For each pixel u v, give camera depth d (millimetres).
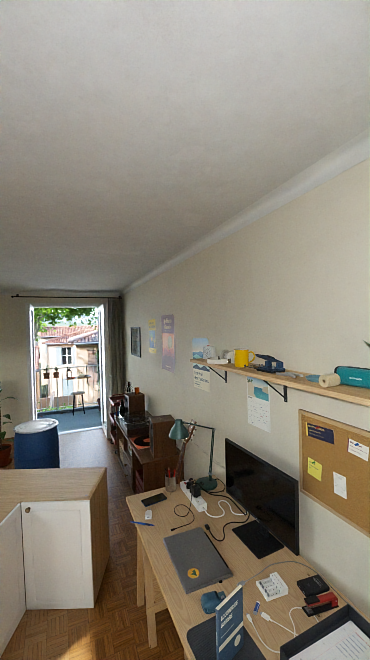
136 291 4285
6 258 2600
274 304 1525
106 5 572
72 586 1825
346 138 1022
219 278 2045
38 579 1820
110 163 1148
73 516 1824
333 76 757
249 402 1750
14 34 622
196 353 2423
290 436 1439
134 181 1297
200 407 2382
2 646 1558
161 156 1111
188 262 2530
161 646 1590
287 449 1460
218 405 2104
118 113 877
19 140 985
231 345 1923
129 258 2748
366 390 951
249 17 603
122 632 1671
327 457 1217
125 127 941
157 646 1590
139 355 4192
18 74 725
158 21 608
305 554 1359
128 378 4965
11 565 1689
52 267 3040
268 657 904
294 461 1416
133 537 2464
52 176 1230
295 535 1191
